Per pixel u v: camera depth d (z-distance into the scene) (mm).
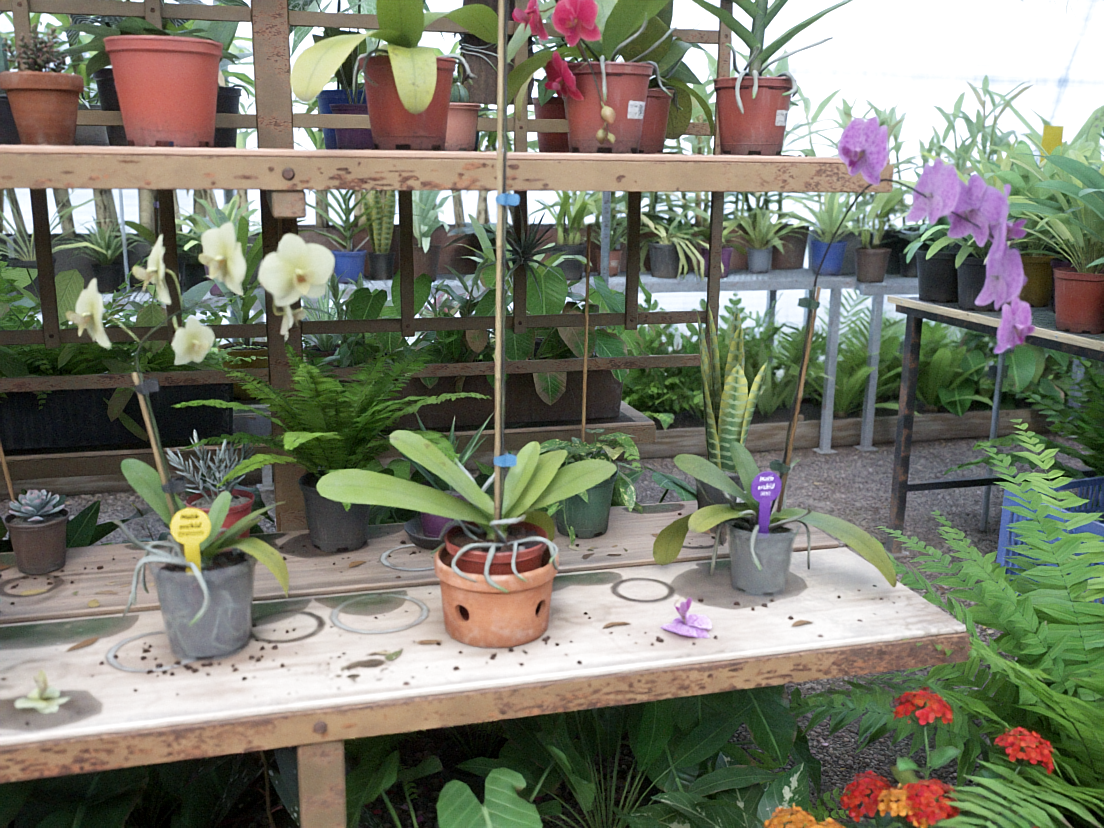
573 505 1669
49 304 1760
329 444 1539
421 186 1331
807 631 1364
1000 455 1976
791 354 4630
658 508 1840
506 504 1342
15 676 1221
